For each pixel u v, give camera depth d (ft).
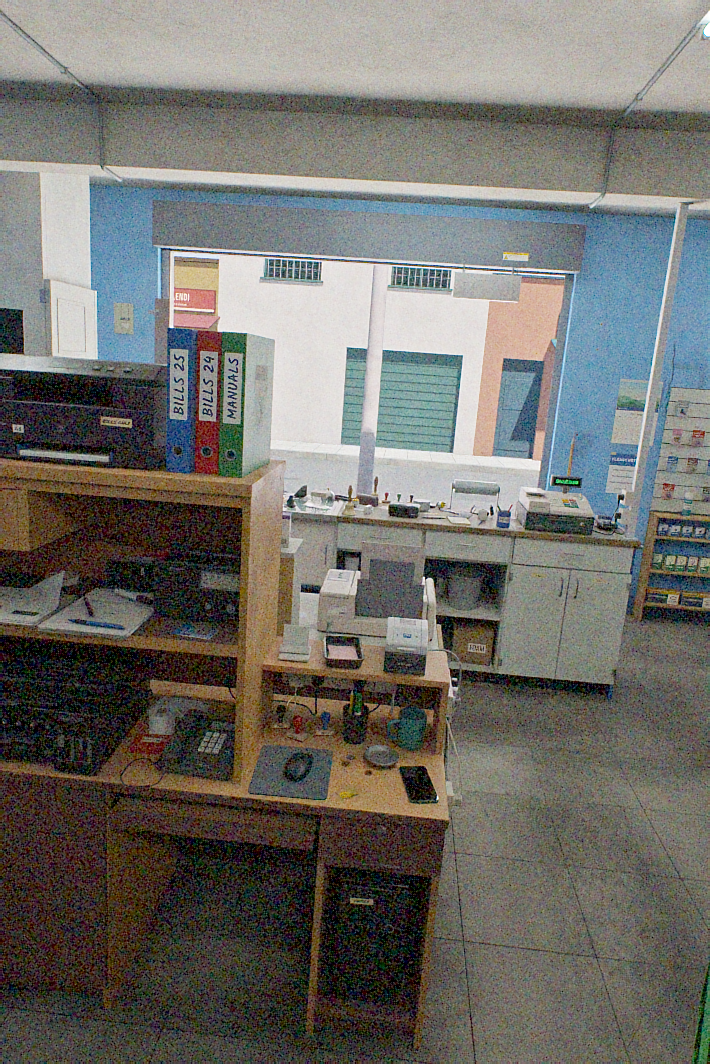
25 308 13.323
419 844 5.310
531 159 10.529
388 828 5.301
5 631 5.335
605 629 12.283
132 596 5.877
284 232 15.764
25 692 5.557
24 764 5.512
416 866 5.355
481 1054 5.807
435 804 5.378
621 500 11.892
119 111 10.838
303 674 6.436
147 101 10.666
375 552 7.433
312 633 7.736
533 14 7.344
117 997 6.085
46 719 5.458
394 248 15.654
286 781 5.520
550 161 10.515
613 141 10.302
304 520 12.391
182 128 10.820
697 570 16.907
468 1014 6.166
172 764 5.498
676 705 12.565
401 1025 5.783
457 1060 5.743
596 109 9.732
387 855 5.354
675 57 7.920
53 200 13.295
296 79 9.447
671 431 16.385
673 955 6.973
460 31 7.816
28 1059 5.501
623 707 12.336
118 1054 5.591
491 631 12.743
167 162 10.947
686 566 16.889
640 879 8.027
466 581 12.521
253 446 5.389
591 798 9.538
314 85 9.605
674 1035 6.105
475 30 7.770
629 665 14.236
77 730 5.319
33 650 6.337
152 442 5.098
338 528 12.262
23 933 5.792
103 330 16.979
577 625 12.307
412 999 5.982
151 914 6.922
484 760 10.301
